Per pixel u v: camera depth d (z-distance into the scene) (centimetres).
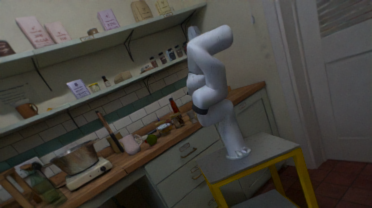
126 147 117.7
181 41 175.5
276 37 132.0
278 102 157.4
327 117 152.2
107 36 122.2
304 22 131.6
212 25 163.8
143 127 161.3
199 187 129.5
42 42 105.9
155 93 165.7
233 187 146.5
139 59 157.0
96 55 140.8
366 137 143.2
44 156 129.0
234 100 138.5
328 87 141.3
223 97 81.8
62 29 119.1
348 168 153.3
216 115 86.8
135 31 136.6
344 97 138.3
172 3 168.3
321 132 161.7
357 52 121.6
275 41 133.7
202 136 127.4
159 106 168.5
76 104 119.9
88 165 108.5
